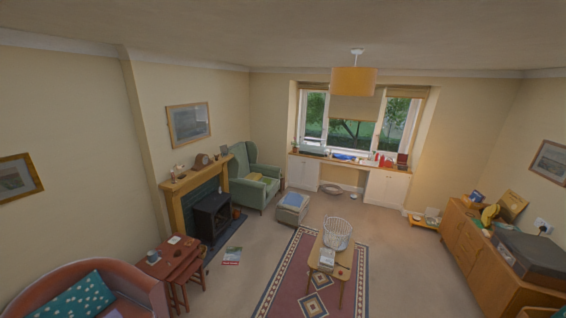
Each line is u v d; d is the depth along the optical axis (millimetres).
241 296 2066
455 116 2760
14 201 1266
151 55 1777
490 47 1115
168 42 1347
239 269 2357
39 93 1293
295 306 1990
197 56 2154
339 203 3726
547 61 1575
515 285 1571
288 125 3724
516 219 2196
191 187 2392
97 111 1594
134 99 1769
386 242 2848
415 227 3174
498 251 1811
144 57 1733
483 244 1972
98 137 1626
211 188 2864
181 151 2282
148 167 2005
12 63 1178
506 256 1718
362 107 3555
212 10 677
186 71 2178
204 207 2475
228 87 3126
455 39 957
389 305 2038
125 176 1872
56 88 1361
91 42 1430
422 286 2245
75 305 1374
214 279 2229
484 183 2781
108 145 1702
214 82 2621
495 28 763
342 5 590
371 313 1960
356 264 2478
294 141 4271
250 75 3624
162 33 1073
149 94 1833
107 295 1517
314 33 938
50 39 1269
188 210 2497
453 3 549
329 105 3744
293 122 4001
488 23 707
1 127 1176
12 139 1220
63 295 1361
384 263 2512
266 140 3935
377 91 3402
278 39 1105
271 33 971
